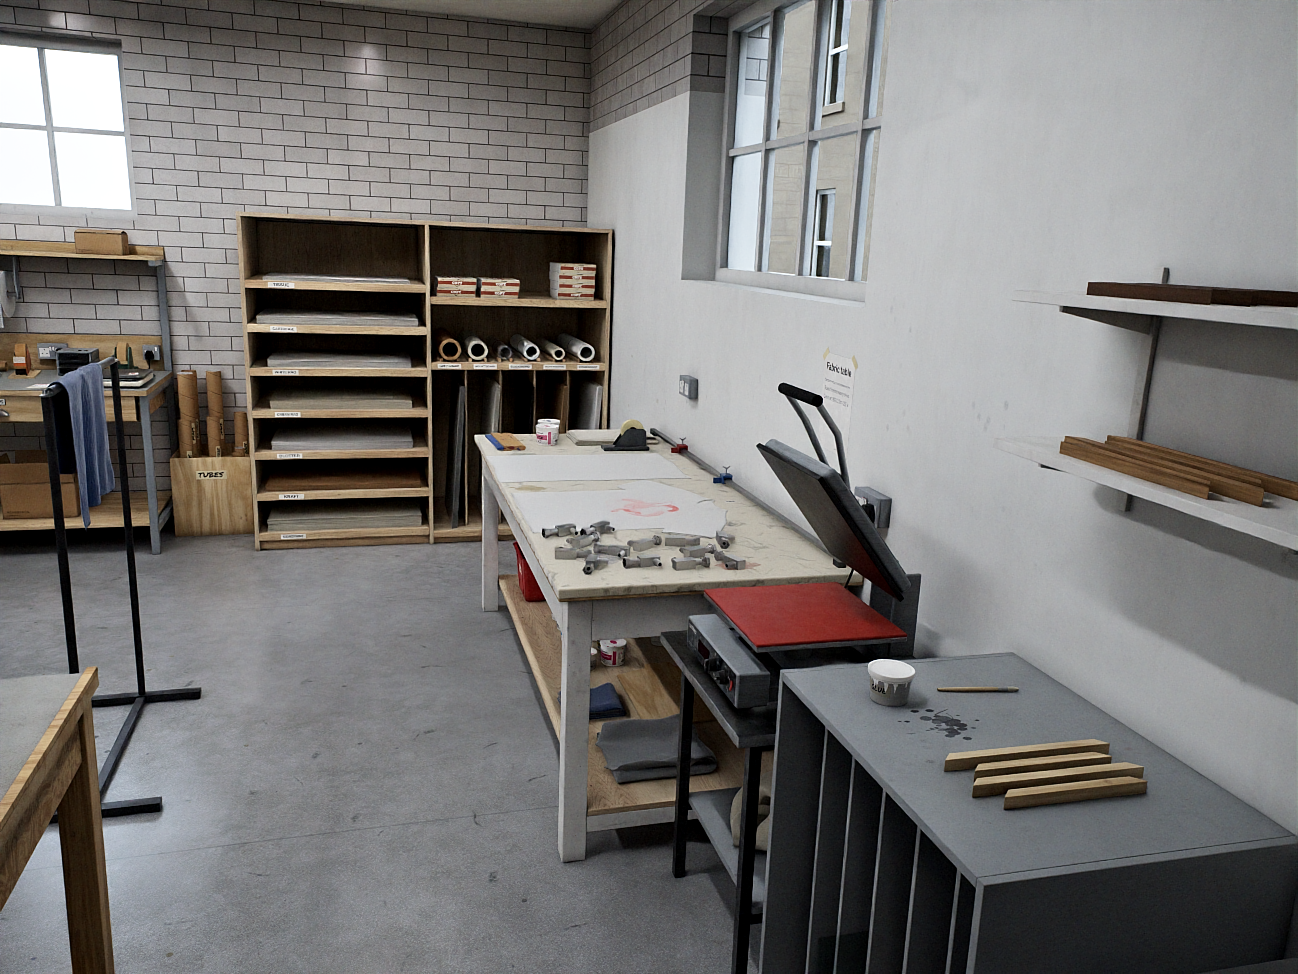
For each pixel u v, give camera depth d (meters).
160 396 5.873
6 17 5.449
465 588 5.193
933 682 2.099
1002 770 1.720
